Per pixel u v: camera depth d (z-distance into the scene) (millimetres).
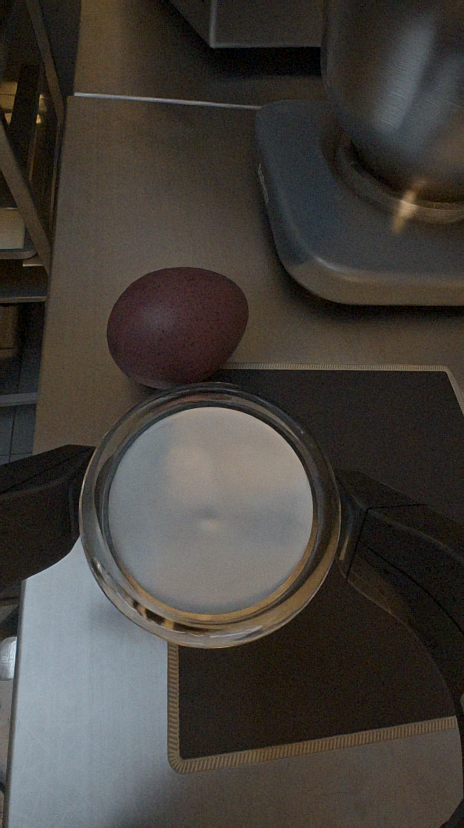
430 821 131
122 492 87
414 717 143
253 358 216
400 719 142
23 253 590
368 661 149
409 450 198
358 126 197
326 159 262
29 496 70
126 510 86
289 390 205
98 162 281
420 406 213
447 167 185
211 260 248
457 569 63
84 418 184
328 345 228
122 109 321
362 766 136
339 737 136
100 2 424
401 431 203
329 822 127
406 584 73
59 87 742
